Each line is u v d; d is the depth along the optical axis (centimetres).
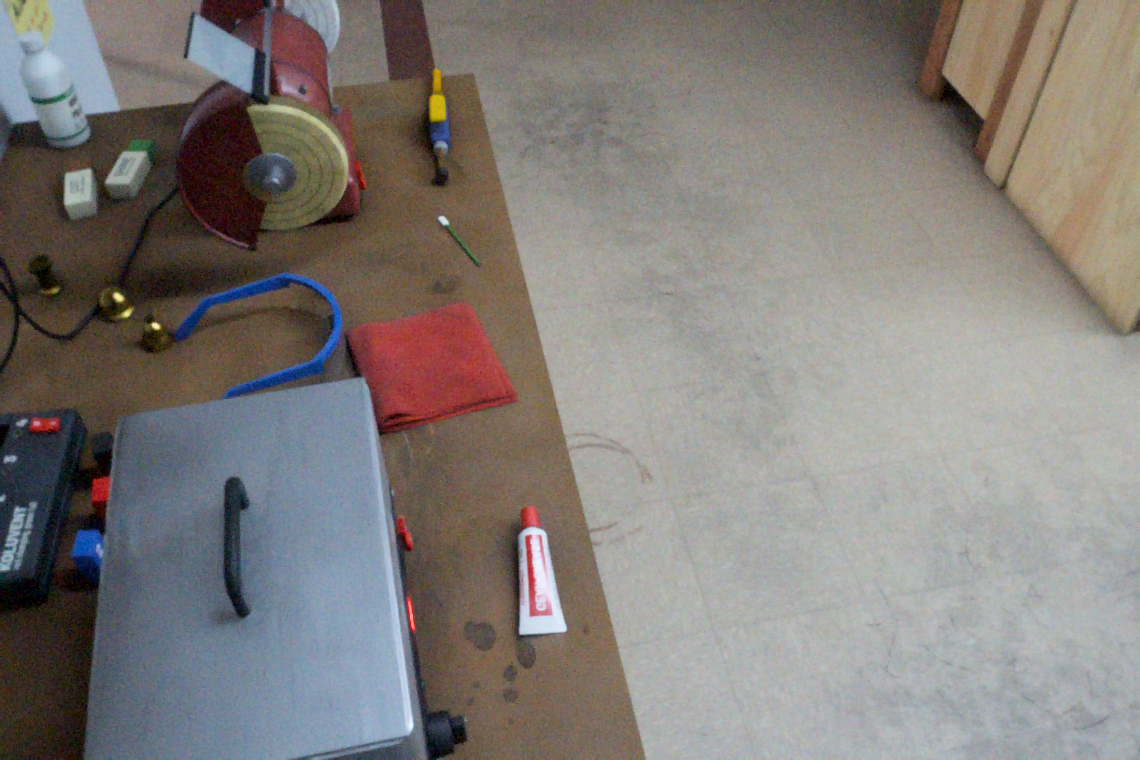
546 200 267.3
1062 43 238.7
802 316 236.4
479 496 88.2
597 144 286.3
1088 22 228.2
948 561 188.8
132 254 110.4
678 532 193.1
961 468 204.6
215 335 102.1
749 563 188.3
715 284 244.1
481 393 95.8
